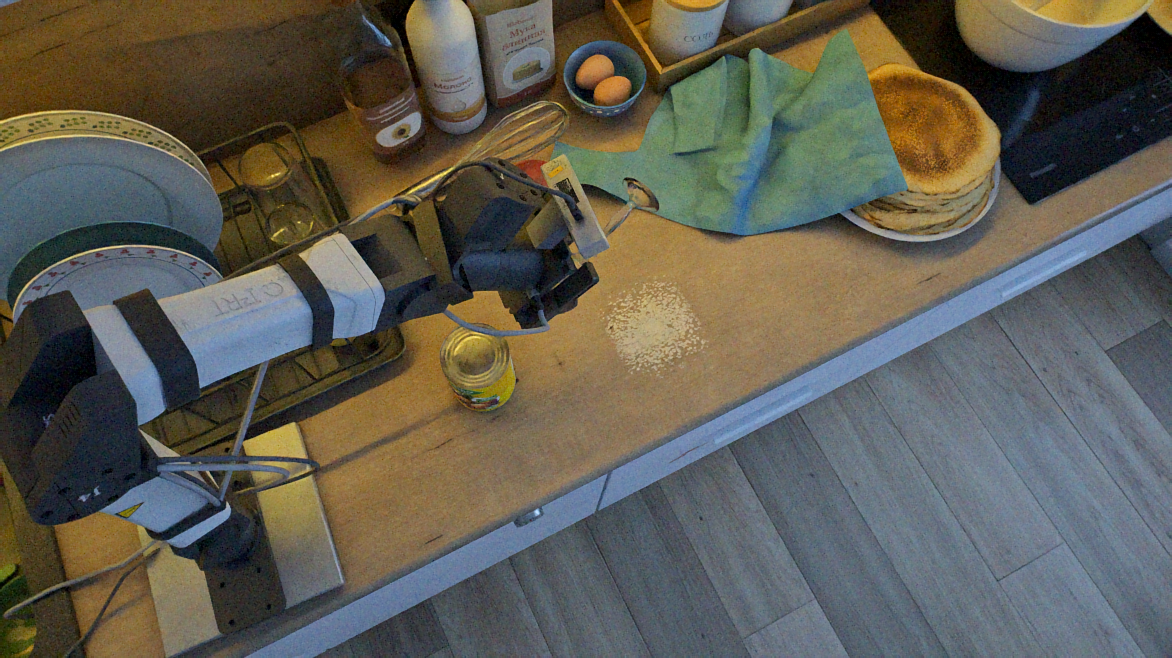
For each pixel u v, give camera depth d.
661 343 0.926
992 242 0.975
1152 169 1.013
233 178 0.942
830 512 1.733
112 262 0.753
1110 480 1.760
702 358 0.920
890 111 0.972
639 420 0.893
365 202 0.994
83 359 0.471
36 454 0.448
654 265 0.963
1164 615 1.657
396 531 0.848
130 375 0.444
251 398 0.619
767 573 1.687
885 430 1.800
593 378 0.911
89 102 0.839
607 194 0.999
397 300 0.574
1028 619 1.654
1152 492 1.750
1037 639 1.640
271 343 0.522
